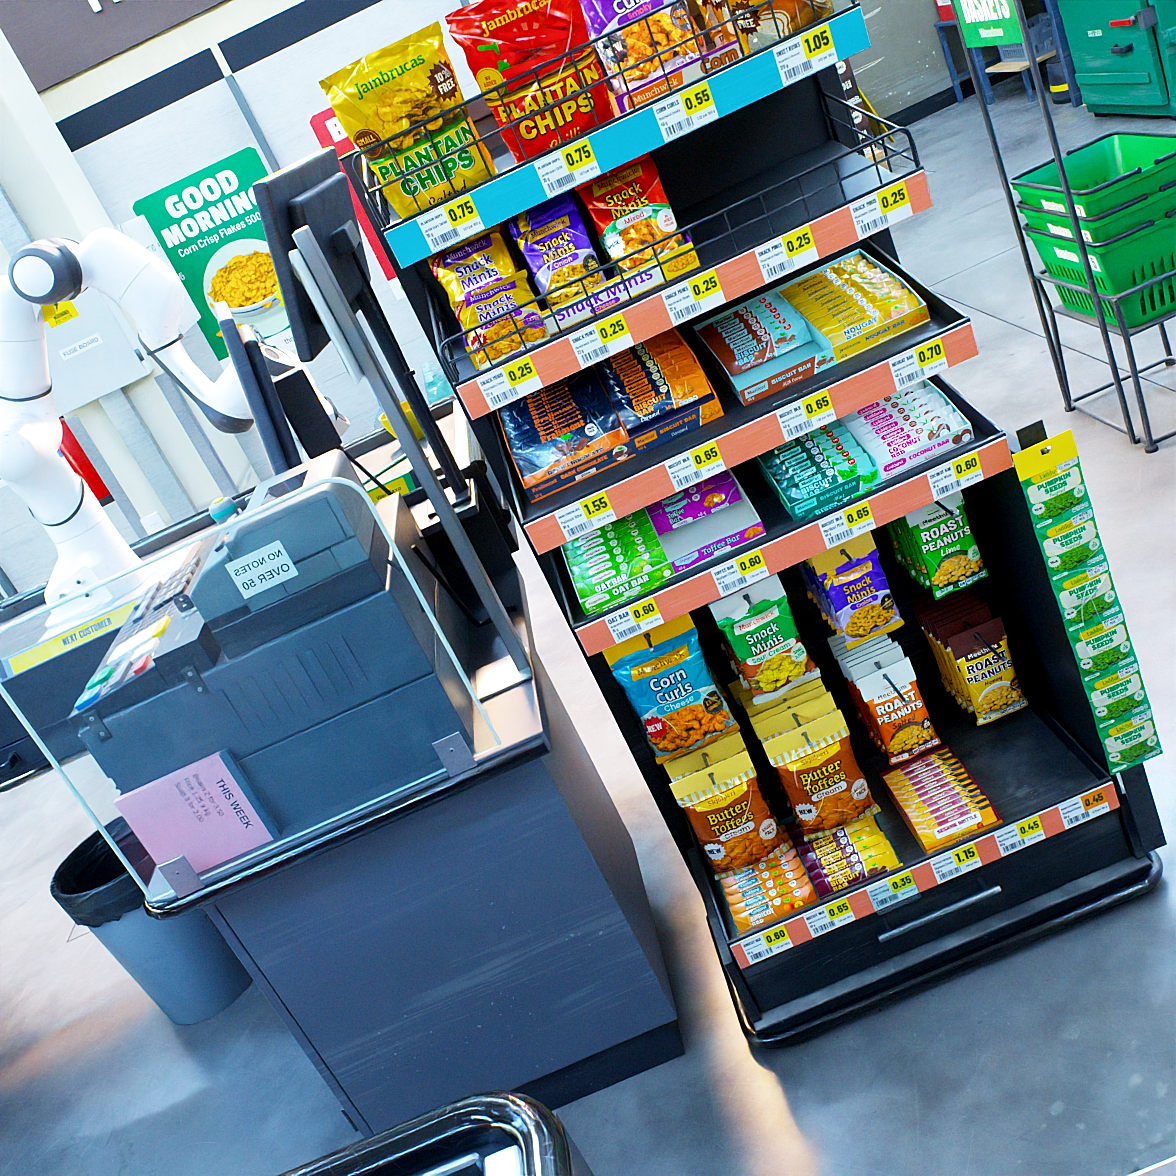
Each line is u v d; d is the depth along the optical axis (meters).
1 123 4.580
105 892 2.469
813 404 1.555
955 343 1.546
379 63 1.394
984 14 2.870
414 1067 1.927
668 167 1.767
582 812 1.911
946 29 8.085
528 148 1.464
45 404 2.341
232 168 5.219
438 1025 1.902
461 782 1.669
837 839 1.951
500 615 1.803
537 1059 1.947
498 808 1.772
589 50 1.421
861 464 1.685
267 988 1.845
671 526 1.774
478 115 1.704
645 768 2.112
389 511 1.929
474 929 1.844
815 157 1.737
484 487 2.192
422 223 1.467
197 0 7.542
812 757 1.839
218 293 5.398
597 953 1.884
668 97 1.446
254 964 1.828
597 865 1.826
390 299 5.486
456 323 1.779
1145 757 1.766
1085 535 1.625
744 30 1.451
